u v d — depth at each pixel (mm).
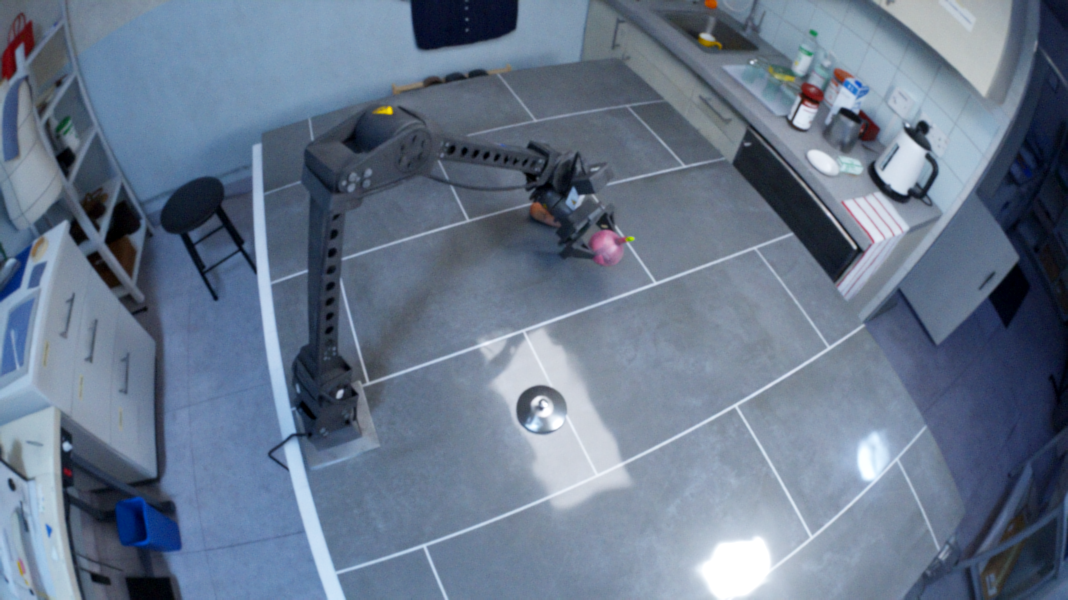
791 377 952
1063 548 410
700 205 1228
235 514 1391
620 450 849
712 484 817
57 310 926
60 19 867
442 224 1126
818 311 1059
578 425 873
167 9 1289
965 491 1514
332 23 1756
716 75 1475
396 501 769
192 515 1354
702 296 1058
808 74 1620
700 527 770
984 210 1419
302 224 1105
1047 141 2068
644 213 1192
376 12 1801
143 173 1836
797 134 1320
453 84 1485
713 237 1165
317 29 1748
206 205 1585
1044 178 2305
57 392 845
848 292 1341
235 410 1613
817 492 805
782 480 821
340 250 567
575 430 867
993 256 1422
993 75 647
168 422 1540
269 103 1931
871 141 1387
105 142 1532
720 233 1175
